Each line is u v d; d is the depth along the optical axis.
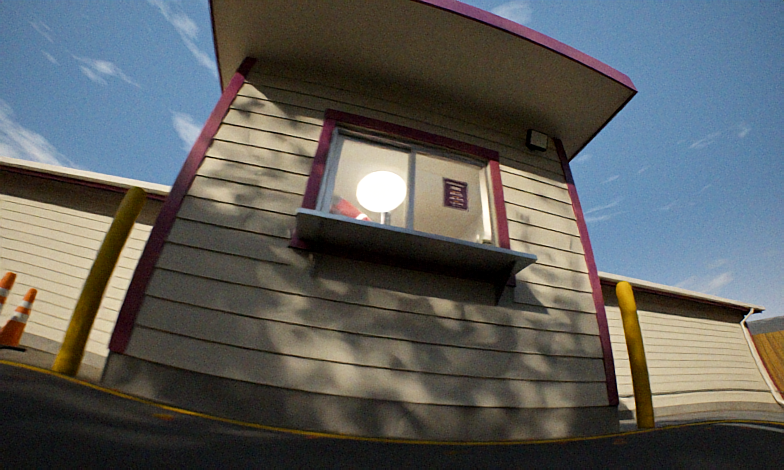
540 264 2.090
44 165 3.737
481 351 1.709
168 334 1.376
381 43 2.232
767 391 5.658
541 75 2.303
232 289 1.552
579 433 1.598
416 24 2.081
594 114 2.531
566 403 1.662
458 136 2.493
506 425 1.544
